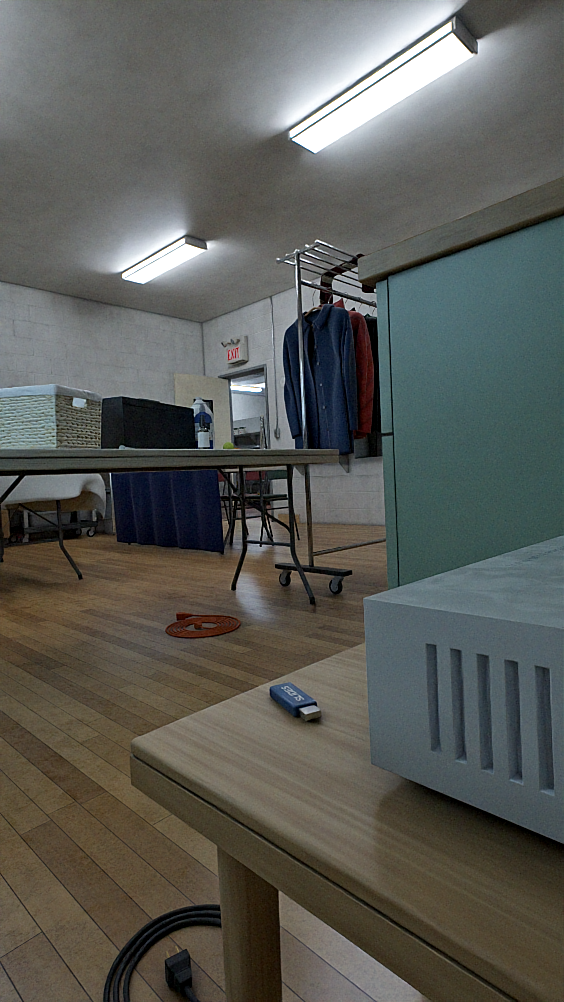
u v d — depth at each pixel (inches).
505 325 23.35
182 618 97.08
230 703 15.41
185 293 276.08
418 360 26.33
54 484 132.72
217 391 316.25
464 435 24.94
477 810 10.16
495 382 23.80
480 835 9.48
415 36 121.16
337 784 11.18
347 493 259.39
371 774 11.49
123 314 292.40
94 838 38.65
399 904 8.14
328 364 114.48
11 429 70.64
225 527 277.14
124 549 205.29
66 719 58.34
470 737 9.47
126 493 211.50
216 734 13.60
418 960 7.94
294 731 13.56
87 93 133.56
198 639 84.86
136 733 54.22
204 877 34.34
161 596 117.96
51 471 93.52
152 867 35.47
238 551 184.13
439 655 9.78
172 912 31.43
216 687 65.02
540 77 136.08
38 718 58.99
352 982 26.98
